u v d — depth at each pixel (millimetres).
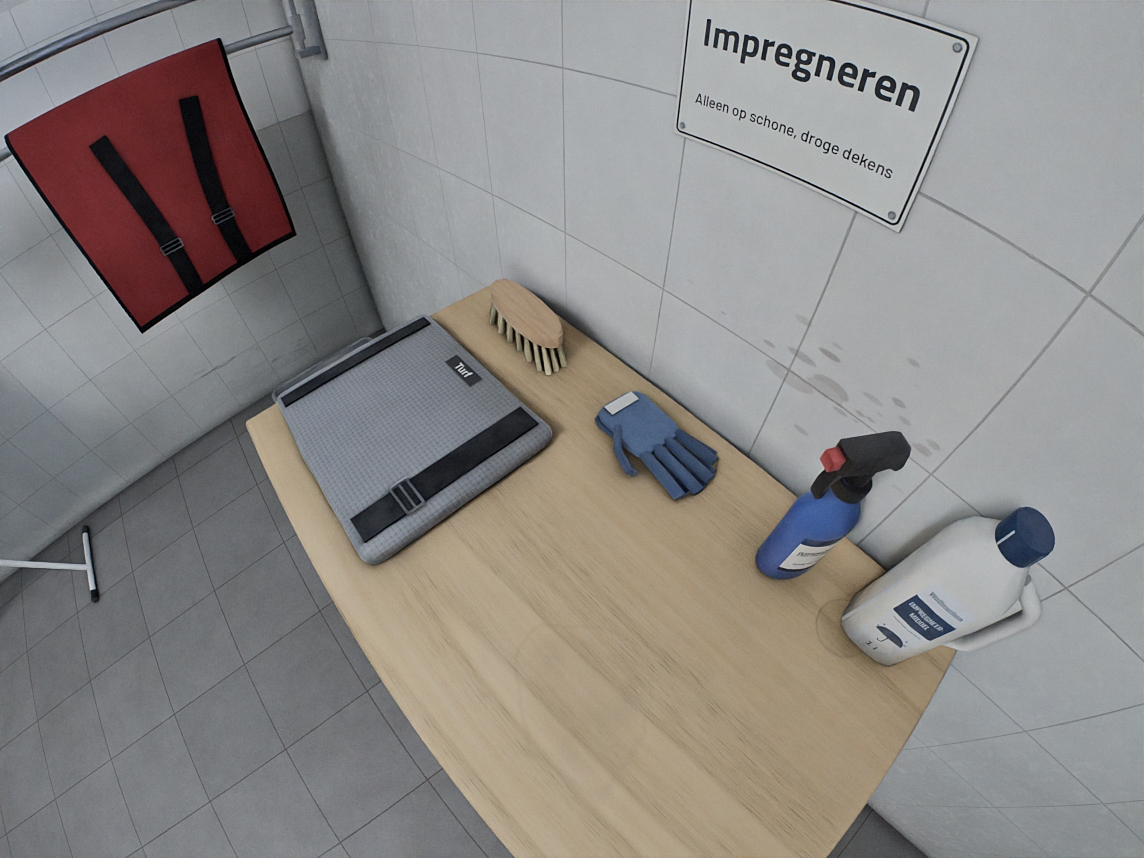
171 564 1388
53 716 1009
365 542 542
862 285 406
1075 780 415
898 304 387
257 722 1111
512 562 560
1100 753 370
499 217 834
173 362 1475
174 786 963
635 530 585
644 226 586
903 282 372
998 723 509
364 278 1876
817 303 458
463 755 429
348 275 1814
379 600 528
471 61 626
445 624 513
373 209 1339
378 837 960
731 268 520
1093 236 225
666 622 515
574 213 673
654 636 506
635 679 478
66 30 658
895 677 461
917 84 264
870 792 388
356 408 665
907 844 898
